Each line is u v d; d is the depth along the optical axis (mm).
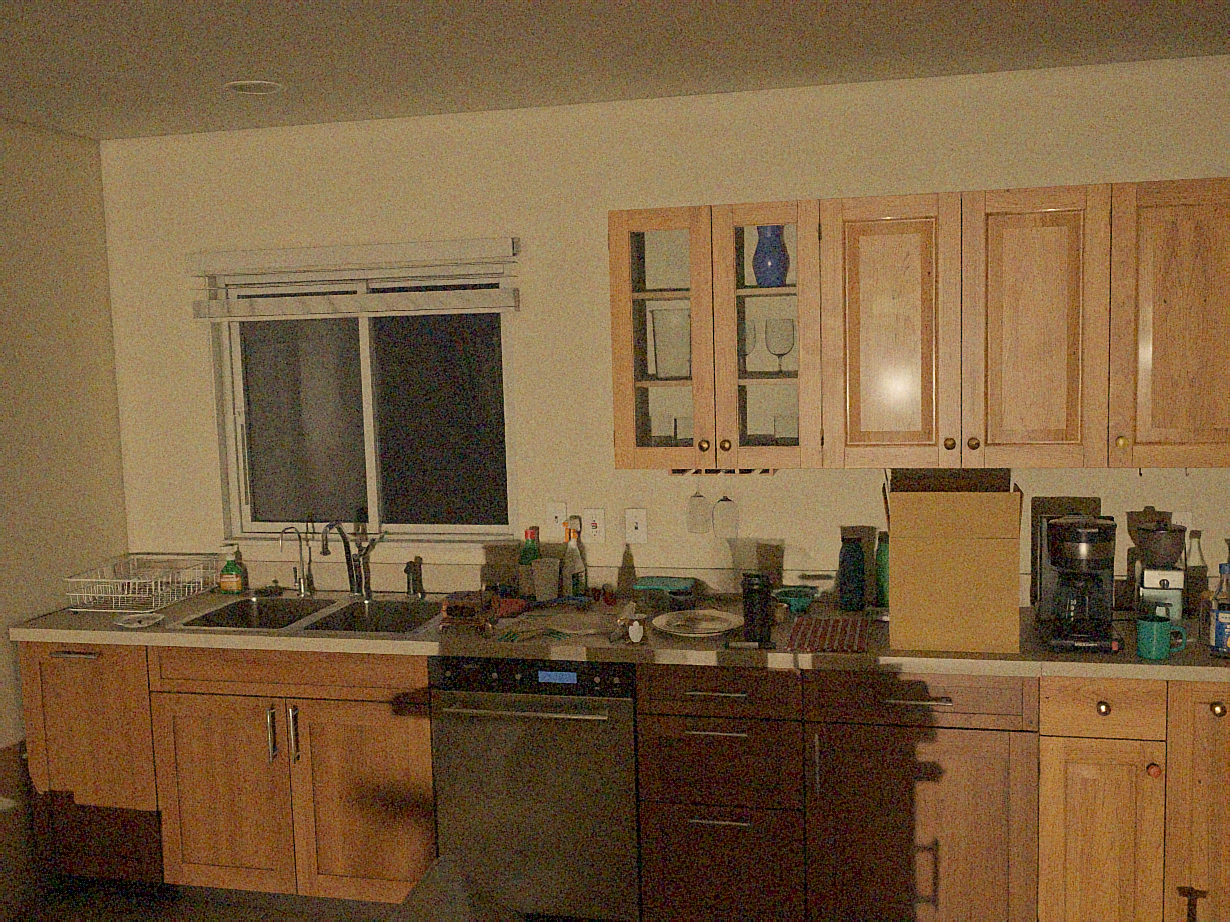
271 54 3028
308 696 3537
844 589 3618
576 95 3645
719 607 3718
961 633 3126
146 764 3692
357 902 3681
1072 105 3448
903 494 3108
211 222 4115
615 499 3888
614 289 3484
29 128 3844
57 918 3740
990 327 3263
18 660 3786
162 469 4262
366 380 4108
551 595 3798
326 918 3689
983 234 3234
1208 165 3383
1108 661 2998
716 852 3305
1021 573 3613
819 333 3362
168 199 4144
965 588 3111
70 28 2732
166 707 3653
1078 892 3095
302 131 4003
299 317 4013
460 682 3408
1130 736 3021
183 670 3635
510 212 3867
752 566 3808
